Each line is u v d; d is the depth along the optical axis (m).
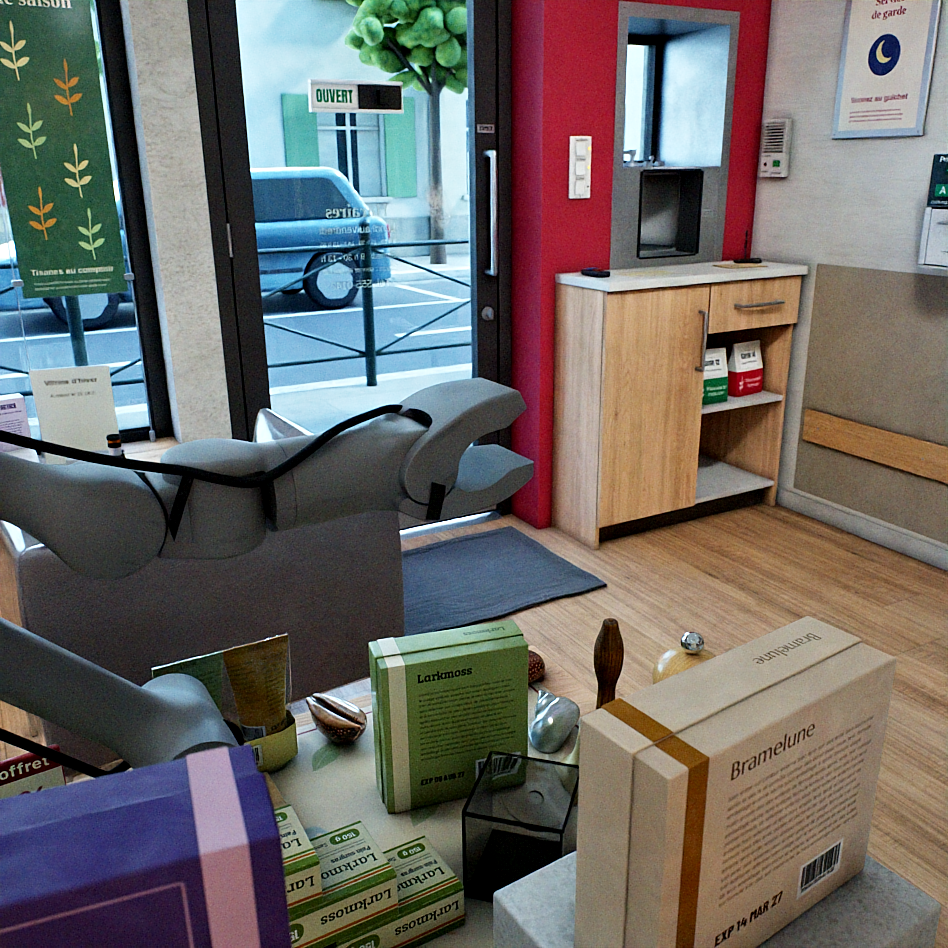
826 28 3.118
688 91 3.468
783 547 3.264
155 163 2.631
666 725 0.460
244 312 2.881
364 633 1.859
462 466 0.744
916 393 3.053
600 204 3.179
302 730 0.895
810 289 3.363
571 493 3.324
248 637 1.713
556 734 0.851
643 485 3.256
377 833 0.755
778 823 0.494
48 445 0.549
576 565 3.135
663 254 3.426
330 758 0.852
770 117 3.389
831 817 0.528
